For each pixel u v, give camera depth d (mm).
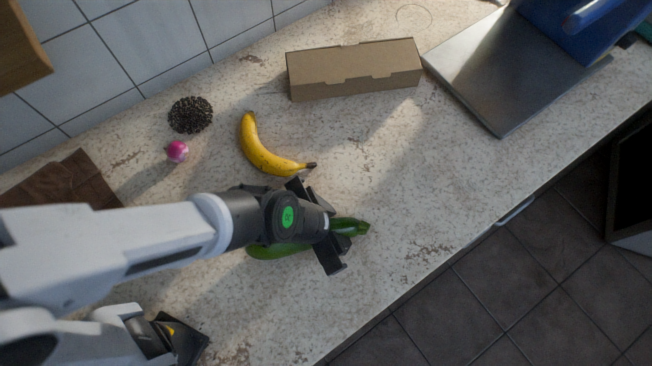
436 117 707
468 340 1355
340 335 559
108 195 637
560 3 693
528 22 767
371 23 795
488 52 736
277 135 689
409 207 638
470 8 815
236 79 736
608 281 1442
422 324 1375
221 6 654
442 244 614
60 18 513
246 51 763
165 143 680
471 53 734
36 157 666
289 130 693
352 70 683
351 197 643
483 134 694
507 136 693
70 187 634
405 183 655
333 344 554
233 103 714
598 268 1459
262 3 703
